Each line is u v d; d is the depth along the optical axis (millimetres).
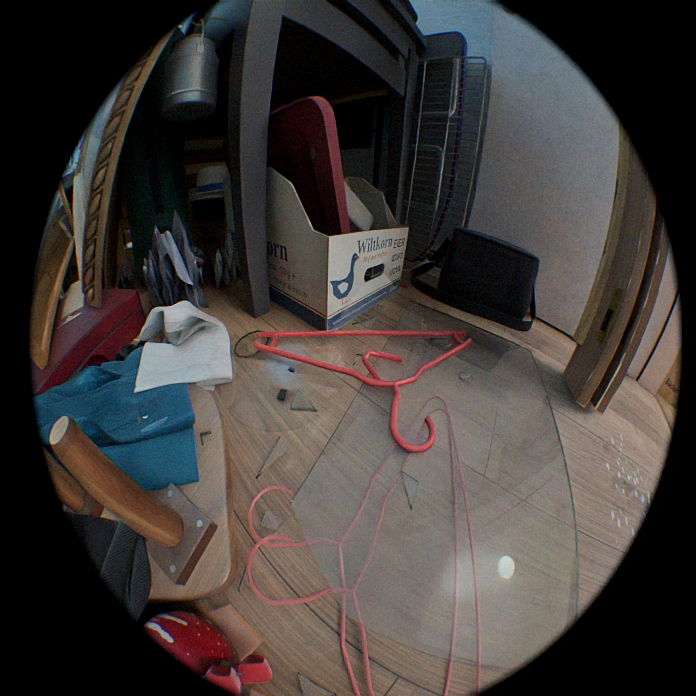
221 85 350
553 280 502
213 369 249
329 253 312
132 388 178
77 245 225
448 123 486
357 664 76
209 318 295
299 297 401
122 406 161
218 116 755
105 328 231
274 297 466
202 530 112
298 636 89
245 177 278
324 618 104
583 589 72
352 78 418
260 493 174
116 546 61
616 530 100
